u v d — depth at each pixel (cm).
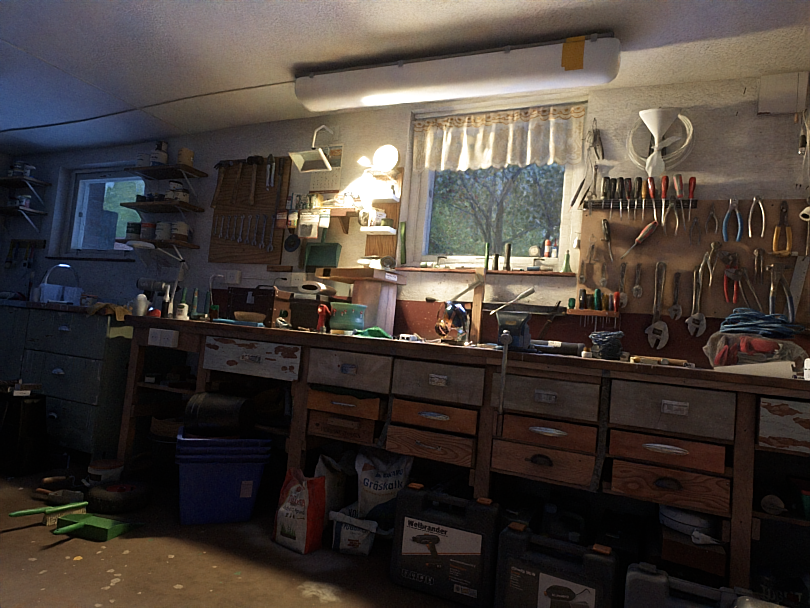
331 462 232.8
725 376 163.1
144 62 267.3
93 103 317.2
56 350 303.1
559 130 255.4
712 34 196.1
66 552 189.4
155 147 350.5
